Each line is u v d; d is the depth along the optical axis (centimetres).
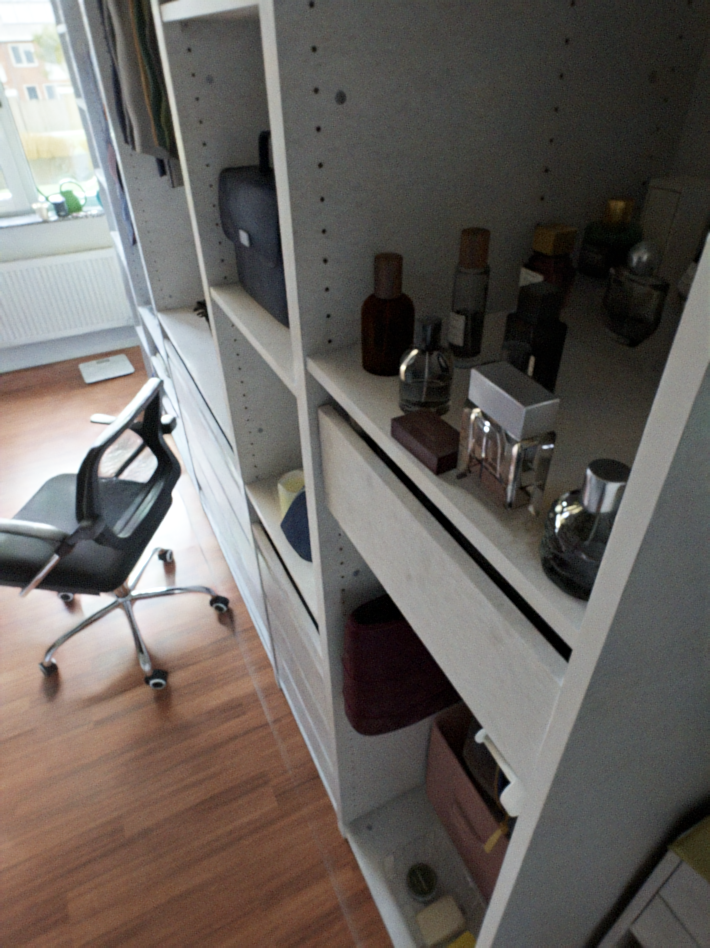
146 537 181.5
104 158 237.3
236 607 217.4
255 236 88.0
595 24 64.1
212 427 162.5
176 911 141.4
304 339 68.9
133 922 139.9
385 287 60.5
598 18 63.9
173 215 191.8
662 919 84.0
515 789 54.3
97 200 351.4
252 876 147.0
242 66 93.8
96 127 230.7
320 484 82.4
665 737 52.6
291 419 134.9
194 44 89.5
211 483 203.0
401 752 140.9
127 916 140.9
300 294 65.7
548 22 61.6
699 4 68.4
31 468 292.7
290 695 171.9
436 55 58.4
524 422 39.1
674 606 36.0
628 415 57.4
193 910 141.5
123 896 144.2
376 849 144.2
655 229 74.9
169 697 188.0
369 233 65.4
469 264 59.6
